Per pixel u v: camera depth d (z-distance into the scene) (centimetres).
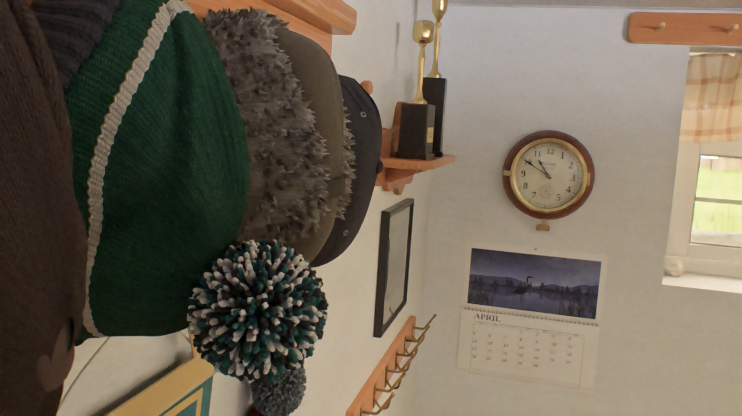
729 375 189.6
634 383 196.5
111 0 33.2
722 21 179.5
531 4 190.5
